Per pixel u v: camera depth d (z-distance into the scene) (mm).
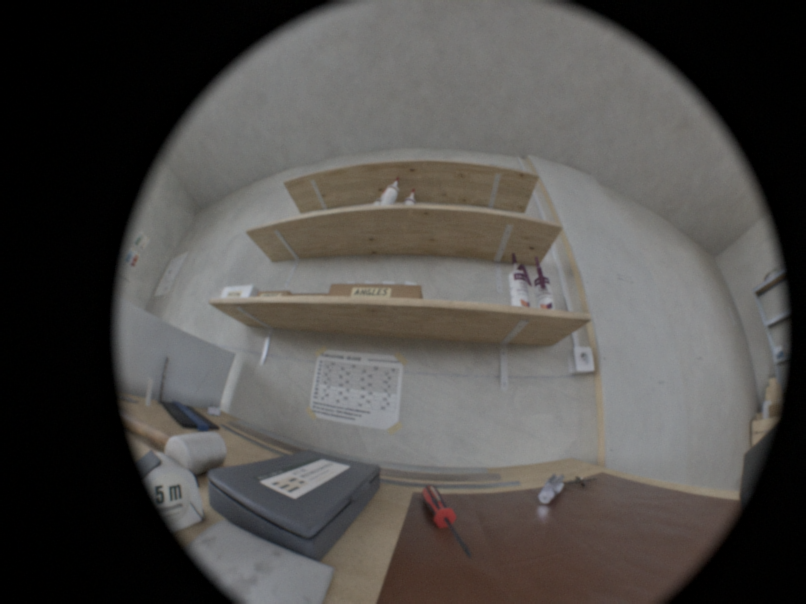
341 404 514
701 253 1141
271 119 621
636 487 195
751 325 730
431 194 791
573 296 692
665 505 115
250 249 718
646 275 733
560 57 407
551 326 466
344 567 92
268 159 900
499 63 527
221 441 160
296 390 514
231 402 462
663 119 445
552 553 118
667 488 148
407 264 695
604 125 706
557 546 128
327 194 736
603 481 262
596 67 380
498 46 430
